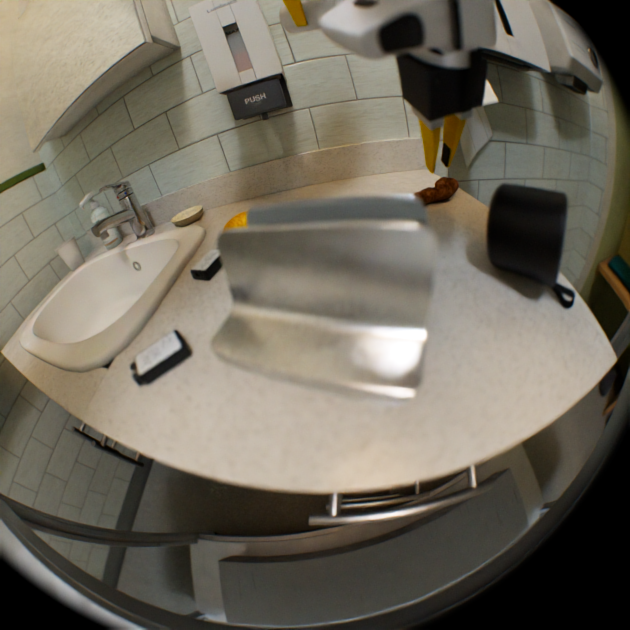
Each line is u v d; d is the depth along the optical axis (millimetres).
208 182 490
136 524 435
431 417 84
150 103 399
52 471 299
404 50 74
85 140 456
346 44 85
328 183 443
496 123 280
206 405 132
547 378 54
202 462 98
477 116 280
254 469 91
